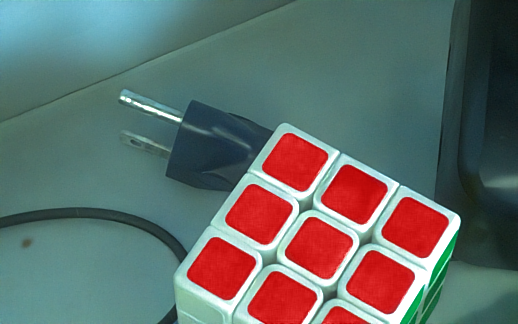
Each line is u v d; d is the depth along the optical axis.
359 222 0.378
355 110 0.459
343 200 0.381
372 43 0.471
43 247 0.436
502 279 0.431
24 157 0.451
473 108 0.400
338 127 0.456
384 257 0.373
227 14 0.470
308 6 0.478
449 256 0.395
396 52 0.469
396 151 0.452
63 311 0.426
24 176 0.447
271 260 0.381
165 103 0.460
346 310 0.366
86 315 0.426
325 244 0.375
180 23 0.461
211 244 0.374
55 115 0.458
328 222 0.378
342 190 0.382
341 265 0.372
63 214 0.438
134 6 0.441
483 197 0.391
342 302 0.367
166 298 0.428
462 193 0.396
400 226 0.377
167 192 0.445
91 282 0.431
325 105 0.460
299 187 0.382
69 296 0.428
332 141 0.453
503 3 0.413
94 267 0.433
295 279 0.370
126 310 0.426
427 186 0.446
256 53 0.469
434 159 0.450
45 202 0.443
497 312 0.426
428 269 0.373
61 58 0.446
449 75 0.437
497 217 0.395
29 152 0.451
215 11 0.465
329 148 0.388
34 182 0.446
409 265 0.372
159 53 0.470
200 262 0.372
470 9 0.421
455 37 0.437
